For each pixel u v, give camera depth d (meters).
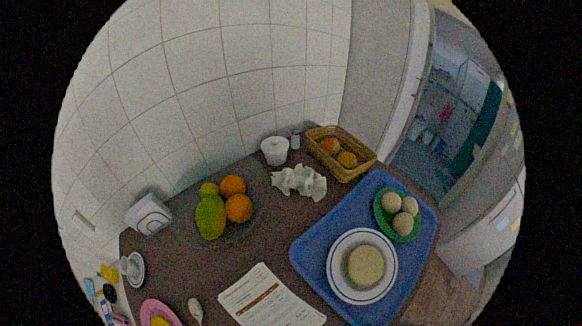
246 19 0.216
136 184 0.274
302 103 0.547
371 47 0.392
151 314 0.115
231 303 0.205
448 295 0.356
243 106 0.401
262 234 0.328
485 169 0.372
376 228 0.318
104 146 0.146
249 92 0.383
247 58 0.306
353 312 0.184
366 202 0.376
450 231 0.627
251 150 0.532
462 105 1.002
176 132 0.306
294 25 0.294
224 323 0.170
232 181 0.351
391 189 0.382
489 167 0.311
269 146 0.454
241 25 0.224
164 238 0.292
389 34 0.287
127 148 0.212
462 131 1.218
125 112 0.166
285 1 0.212
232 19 0.198
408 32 0.217
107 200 0.193
